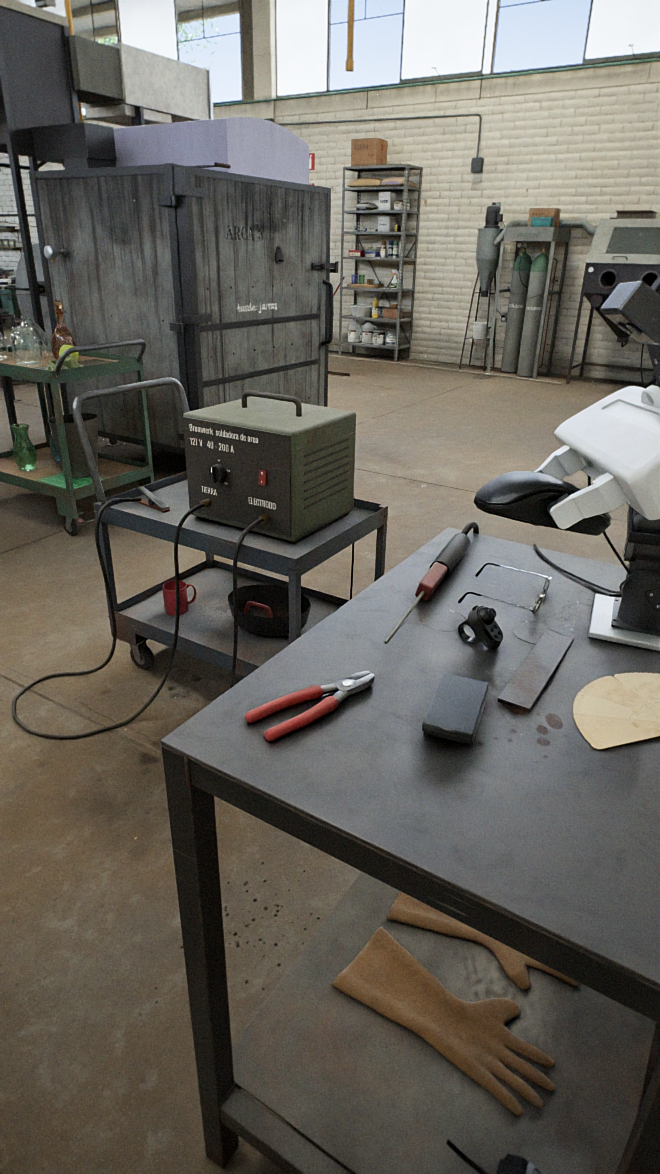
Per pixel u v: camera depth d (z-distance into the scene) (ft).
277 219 13.548
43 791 6.165
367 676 2.842
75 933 4.901
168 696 7.504
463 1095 3.473
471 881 1.980
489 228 26.637
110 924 4.972
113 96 14.357
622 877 2.003
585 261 26.435
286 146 14.006
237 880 5.340
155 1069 4.102
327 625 3.312
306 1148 3.263
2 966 4.667
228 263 12.700
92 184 12.416
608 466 1.550
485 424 19.749
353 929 4.310
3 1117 3.861
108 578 7.495
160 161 13.520
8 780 6.282
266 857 5.547
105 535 7.307
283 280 14.164
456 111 26.943
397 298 30.929
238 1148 3.751
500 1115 3.396
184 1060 4.151
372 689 2.837
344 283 32.012
